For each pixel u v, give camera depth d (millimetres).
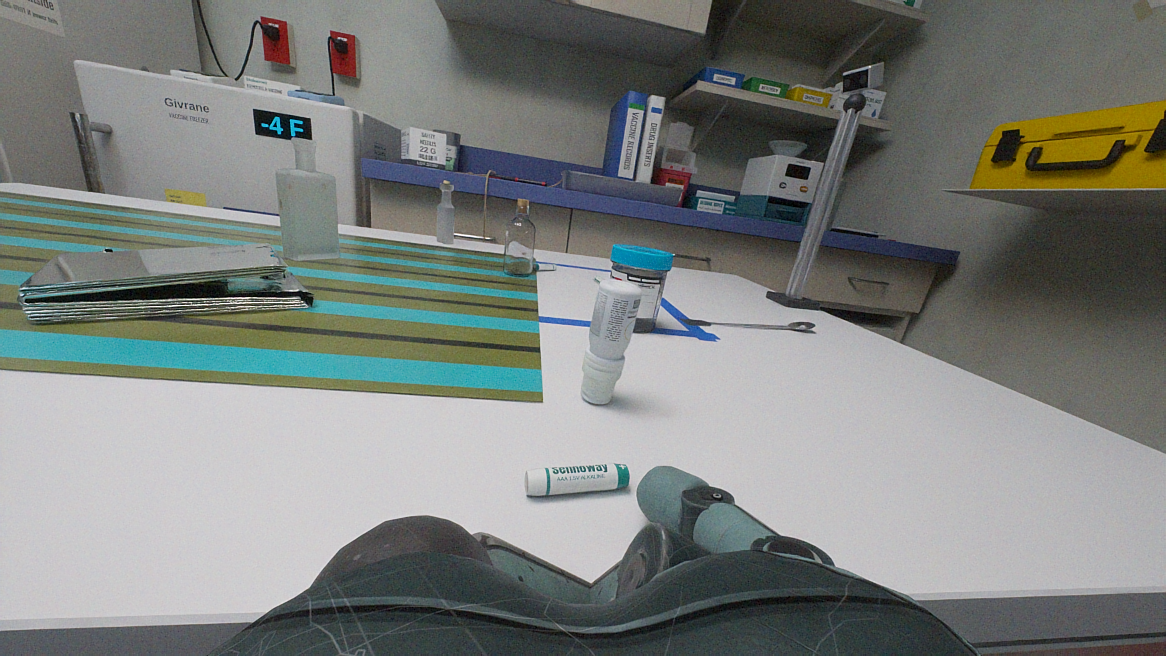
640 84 1387
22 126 788
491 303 401
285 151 846
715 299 598
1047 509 202
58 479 134
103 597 102
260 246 342
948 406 319
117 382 189
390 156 1080
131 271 256
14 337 211
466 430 193
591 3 1033
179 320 259
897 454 233
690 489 133
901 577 147
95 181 776
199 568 113
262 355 232
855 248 1018
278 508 136
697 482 136
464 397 222
